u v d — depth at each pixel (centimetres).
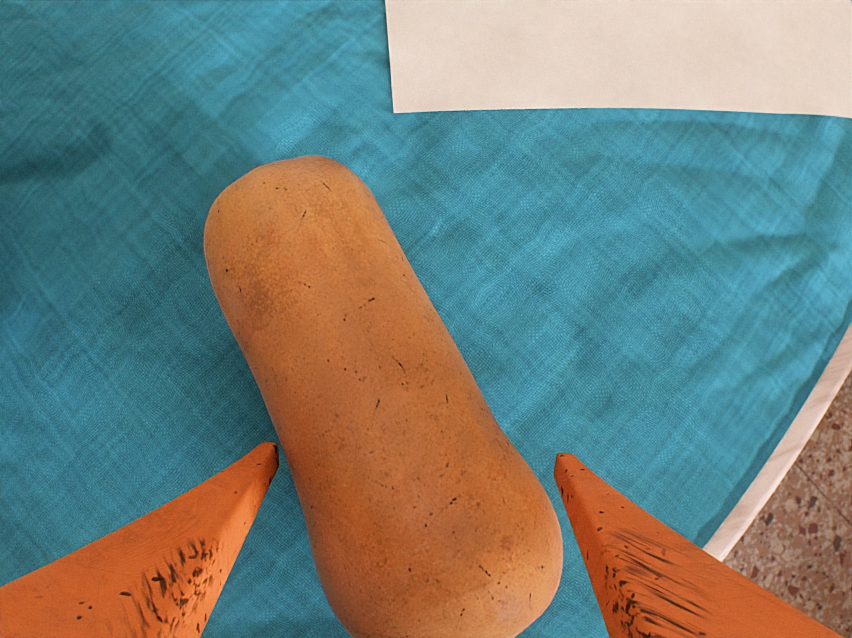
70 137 19.1
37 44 20.0
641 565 8.3
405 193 18.3
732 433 16.5
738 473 16.2
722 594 7.3
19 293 18.1
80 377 17.4
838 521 89.9
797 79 18.6
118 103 19.3
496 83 18.9
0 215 18.7
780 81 18.7
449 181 18.3
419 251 17.9
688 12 19.3
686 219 17.9
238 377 17.3
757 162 18.2
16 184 18.9
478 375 17.1
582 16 19.4
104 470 16.8
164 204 18.4
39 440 17.1
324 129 18.8
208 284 17.9
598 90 18.8
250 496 11.3
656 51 19.0
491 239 17.9
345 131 18.7
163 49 19.6
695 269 17.5
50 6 20.4
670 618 6.9
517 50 19.1
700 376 16.9
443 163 18.4
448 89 18.9
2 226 18.6
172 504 10.3
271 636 15.8
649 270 17.6
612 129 18.5
